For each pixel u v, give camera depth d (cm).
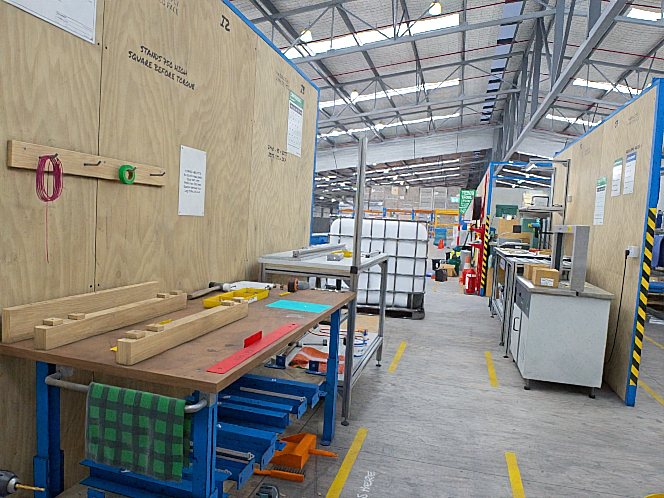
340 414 279.0
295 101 331.8
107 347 125.6
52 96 136.2
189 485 129.9
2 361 126.8
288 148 325.8
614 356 348.3
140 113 174.9
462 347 448.8
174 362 117.1
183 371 111.0
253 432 171.3
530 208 519.5
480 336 497.8
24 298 132.4
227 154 242.9
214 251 237.7
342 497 194.8
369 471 216.6
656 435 269.5
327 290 246.3
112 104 160.4
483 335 503.1
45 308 132.8
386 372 362.0
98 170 154.1
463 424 274.1
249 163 268.9
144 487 136.3
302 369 256.5
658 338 532.3
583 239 321.8
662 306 643.3
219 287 223.8
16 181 127.1
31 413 137.1
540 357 333.3
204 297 207.4
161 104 186.7
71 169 143.1
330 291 245.7
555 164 632.6
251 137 268.7
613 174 382.9
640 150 327.1
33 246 134.1
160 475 102.1
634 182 334.9
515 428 271.8
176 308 176.0
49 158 130.5
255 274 289.0
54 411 132.8
